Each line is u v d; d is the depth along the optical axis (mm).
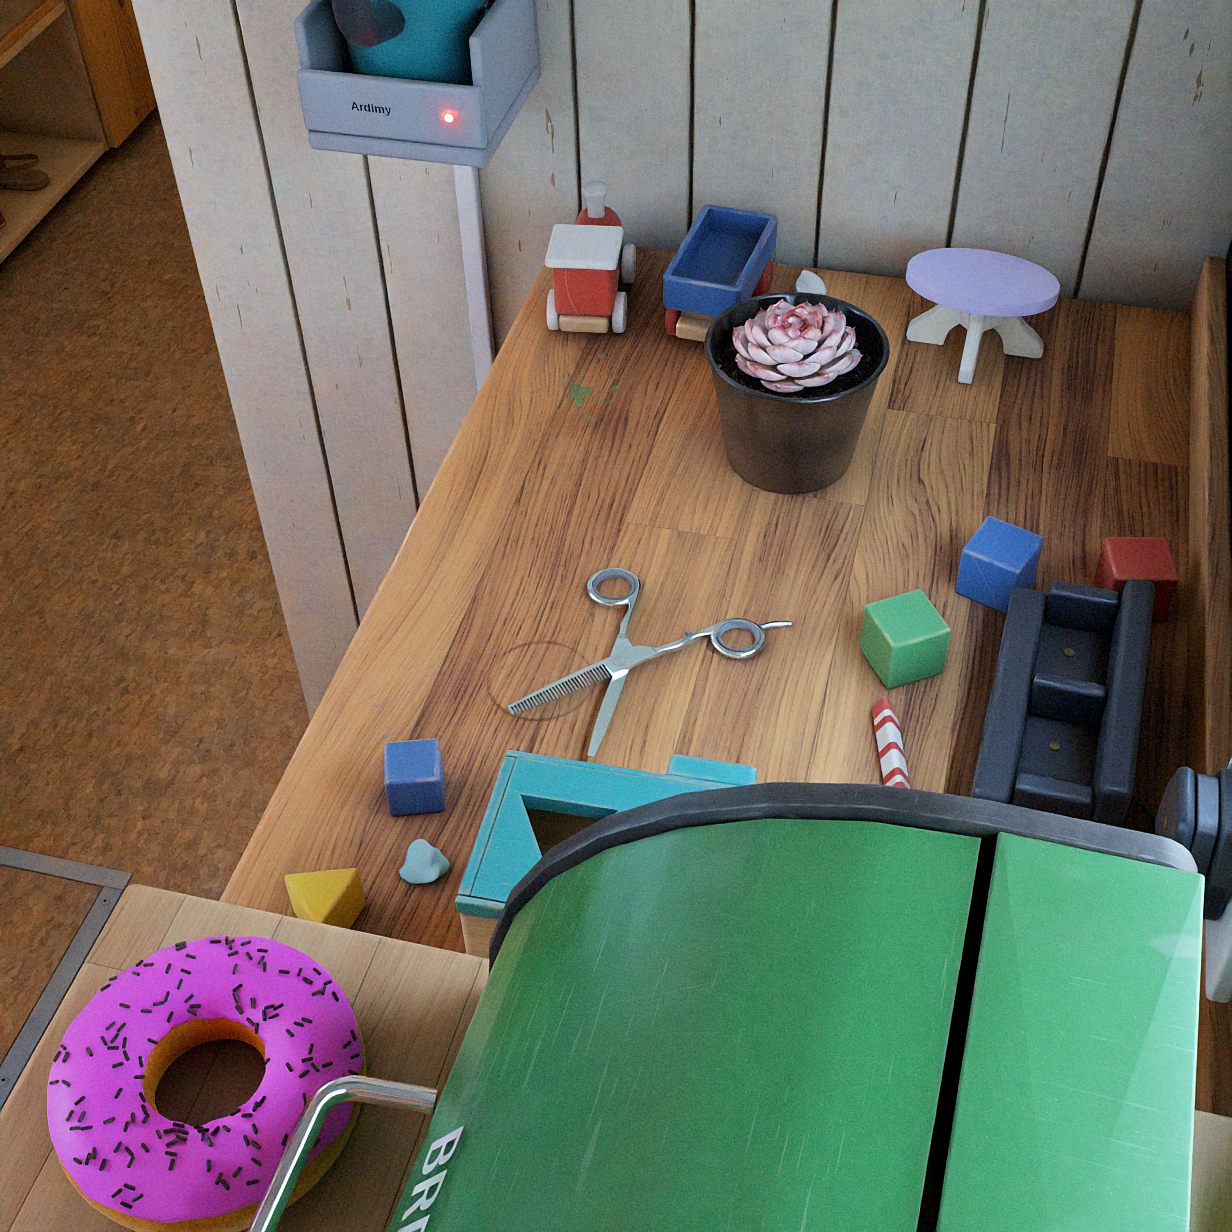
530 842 682
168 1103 552
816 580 924
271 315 1330
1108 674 831
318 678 1668
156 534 2069
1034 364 1063
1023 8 995
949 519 958
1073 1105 368
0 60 2401
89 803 1761
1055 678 810
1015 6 995
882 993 396
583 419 1034
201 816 1744
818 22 1034
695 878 443
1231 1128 536
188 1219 497
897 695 860
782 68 1063
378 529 1482
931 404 1036
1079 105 1029
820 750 835
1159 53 993
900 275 1151
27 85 2670
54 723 1845
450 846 798
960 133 1064
